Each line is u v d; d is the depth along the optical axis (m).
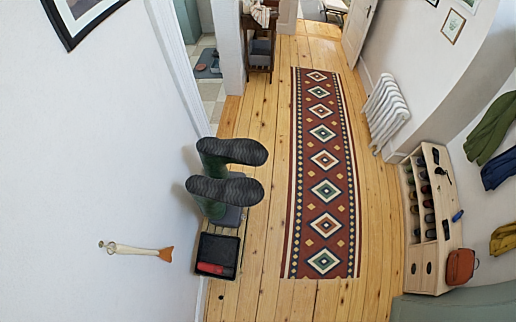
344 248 1.340
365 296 1.140
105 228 0.356
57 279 0.186
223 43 1.487
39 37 0.125
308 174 1.635
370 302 1.108
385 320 0.999
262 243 1.401
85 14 0.194
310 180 1.611
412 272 1.048
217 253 0.975
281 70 2.257
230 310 1.167
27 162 0.158
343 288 1.197
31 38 0.110
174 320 0.692
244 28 1.528
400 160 1.580
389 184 1.559
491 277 0.366
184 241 0.864
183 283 0.841
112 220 0.383
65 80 0.214
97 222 0.331
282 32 2.687
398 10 1.129
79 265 0.255
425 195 1.235
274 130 1.849
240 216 0.996
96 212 0.330
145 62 0.445
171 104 0.642
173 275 0.730
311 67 2.289
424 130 1.154
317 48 2.514
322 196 1.543
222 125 1.888
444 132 1.094
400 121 1.316
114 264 0.372
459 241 0.827
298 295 1.205
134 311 0.415
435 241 0.915
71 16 0.166
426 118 1.045
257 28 1.515
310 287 1.227
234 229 1.038
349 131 1.825
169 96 0.618
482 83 0.555
